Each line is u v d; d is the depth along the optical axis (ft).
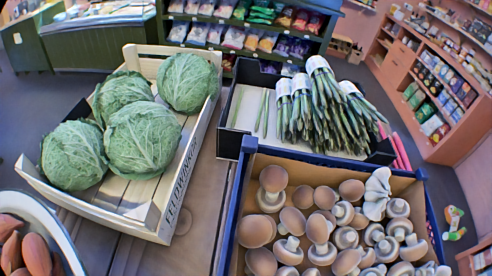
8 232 0.369
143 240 0.949
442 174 5.040
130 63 1.666
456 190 4.642
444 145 4.608
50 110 4.430
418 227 0.968
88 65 5.206
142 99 1.177
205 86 1.394
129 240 0.929
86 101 1.217
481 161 3.998
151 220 0.720
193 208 1.133
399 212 1.025
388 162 1.287
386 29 8.076
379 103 7.123
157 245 0.949
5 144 3.216
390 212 1.050
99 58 5.022
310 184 1.258
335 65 8.726
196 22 4.791
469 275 2.366
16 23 3.420
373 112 1.279
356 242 0.991
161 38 4.731
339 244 0.996
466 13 4.104
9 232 0.374
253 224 0.843
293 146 1.558
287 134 1.576
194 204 1.151
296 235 0.991
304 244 1.054
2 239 0.335
